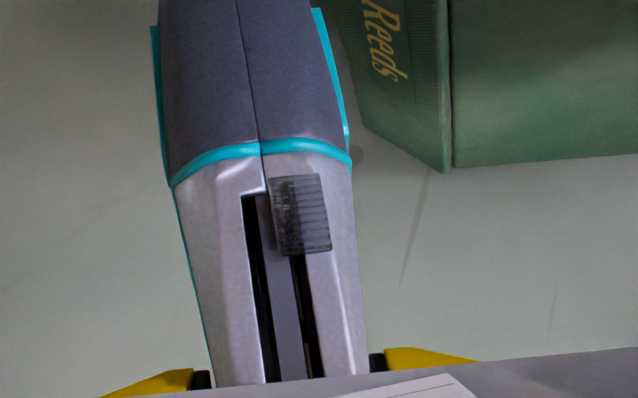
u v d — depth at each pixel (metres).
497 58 0.200
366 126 0.262
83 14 0.286
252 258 0.150
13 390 0.255
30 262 0.265
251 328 0.120
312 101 0.135
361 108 0.252
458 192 0.257
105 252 0.263
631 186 0.252
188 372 0.128
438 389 0.075
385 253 0.254
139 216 0.265
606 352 0.080
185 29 0.145
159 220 0.264
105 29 0.284
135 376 0.252
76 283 0.262
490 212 0.254
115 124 0.274
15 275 0.265
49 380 0.255
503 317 0.246
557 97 0.219
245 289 0.122
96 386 0.253
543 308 0.245
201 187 0.128
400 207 0.257
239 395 0.078
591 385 0.074
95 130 0.275
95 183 0.270
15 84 0.282
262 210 0.127
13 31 0.287
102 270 0.262
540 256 0.249
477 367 0.079
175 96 0.138
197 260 0.126
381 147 0.263
